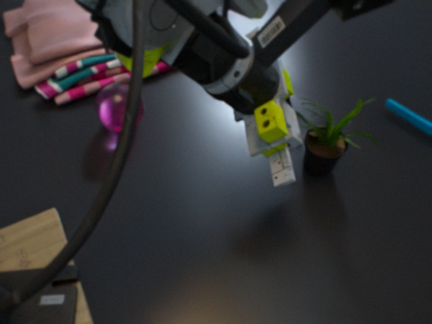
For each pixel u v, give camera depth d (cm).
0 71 63.9
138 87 14.7
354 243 42.8
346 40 65.9
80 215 46.3
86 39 63.3
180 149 52.1
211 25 11.7
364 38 66.1
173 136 53.7
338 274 40.7
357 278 40.4
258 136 36.2
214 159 50.9
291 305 38.9
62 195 48.1
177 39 28.1
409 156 50.1
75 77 58.0
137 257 42.7
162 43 23.9
